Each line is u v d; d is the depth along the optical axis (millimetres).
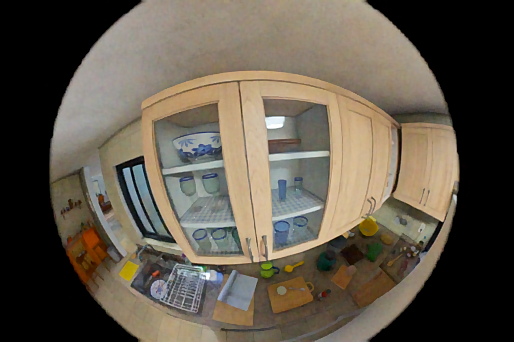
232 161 258
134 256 501
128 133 432
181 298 318
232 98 223
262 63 298
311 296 340
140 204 628
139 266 424
